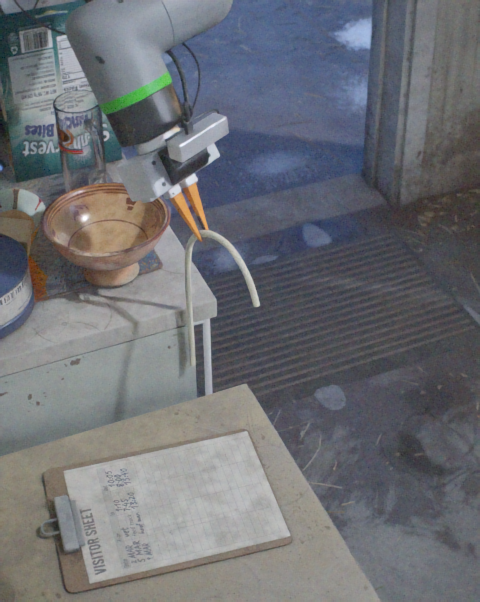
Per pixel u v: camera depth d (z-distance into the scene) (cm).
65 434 167.4
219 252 324.4
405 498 248.8
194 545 145.2
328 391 276.8
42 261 170.9
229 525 147.9
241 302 304.8
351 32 444.6
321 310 301.7
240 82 409.7
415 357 286.4
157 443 160.9
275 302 304.9
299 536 146.9
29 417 162.3
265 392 276.3
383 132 334.5
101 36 134.9
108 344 160.1
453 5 305.9
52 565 143.1
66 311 161.6
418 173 337.5
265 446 160.2
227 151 369.9
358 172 358.8
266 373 281.8
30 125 183.1
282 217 337.8
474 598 226.2
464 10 308.6
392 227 333.9
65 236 165.7
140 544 145.4
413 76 313.6
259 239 329.4
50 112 183.1
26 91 179.0
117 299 163.7
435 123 330.1
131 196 145.1
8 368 155.0
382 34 315.4
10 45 172.8
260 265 318.4
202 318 164.6
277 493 153.0
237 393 169.1
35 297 163.8
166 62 423.6
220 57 426.8
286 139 375.9
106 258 155.7
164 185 141.3
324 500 248.8
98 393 165.1
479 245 326.3
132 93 137.5
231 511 149.9
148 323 160.8
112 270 160.5
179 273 168.6
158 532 147.0
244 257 322.3
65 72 179.7
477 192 348.6
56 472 155.9
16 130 182.6
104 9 135.4
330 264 318.2
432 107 325.8
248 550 144.7
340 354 287.5
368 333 294.1
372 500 248.5
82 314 161.0
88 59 136.9
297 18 455.9
